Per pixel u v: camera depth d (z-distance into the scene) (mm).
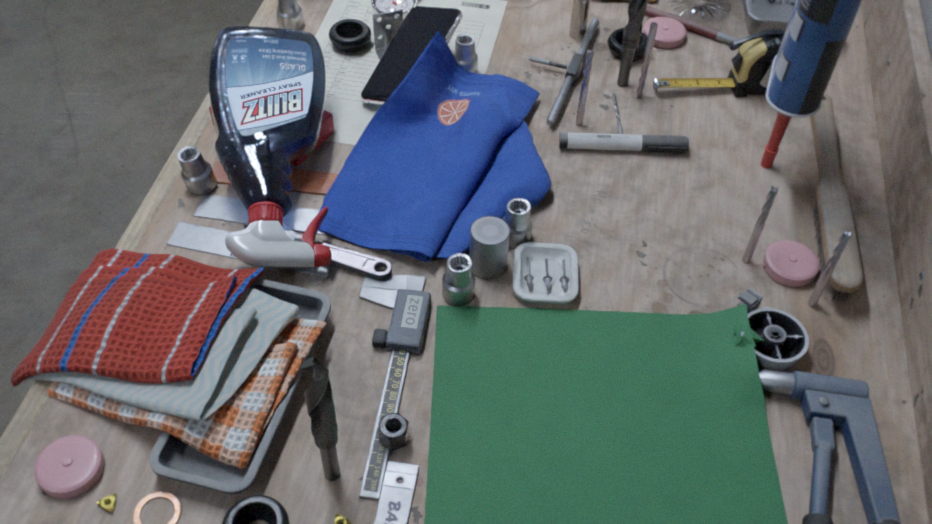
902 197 896
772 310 821
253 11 2656
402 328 807
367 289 847
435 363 799
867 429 744
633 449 749
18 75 2446
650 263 880
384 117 978
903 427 770
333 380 787
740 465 743
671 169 965
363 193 925
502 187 913
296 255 836
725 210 928
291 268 864
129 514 704
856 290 865
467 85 1033
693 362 805
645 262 881
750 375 778
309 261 840
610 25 1127
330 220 901
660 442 754
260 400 739
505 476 731
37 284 1992
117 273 838
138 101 2389
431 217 880
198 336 754
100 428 752
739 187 950
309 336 780
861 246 901
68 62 2486
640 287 861
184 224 897
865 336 830
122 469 729
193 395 727
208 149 968
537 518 709
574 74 1038
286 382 751
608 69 1071
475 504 715
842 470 743
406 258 877
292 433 753
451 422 762
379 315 833
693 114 1023
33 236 2081
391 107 976
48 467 714
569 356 807
